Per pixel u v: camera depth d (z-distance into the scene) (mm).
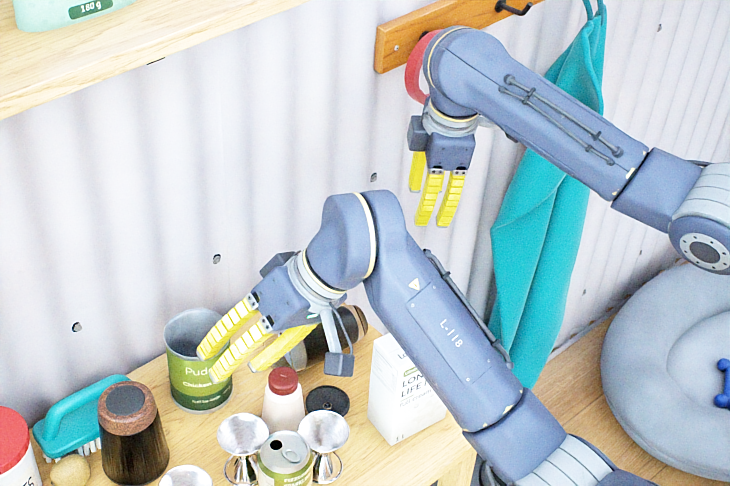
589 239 2317
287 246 1523
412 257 1013
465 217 1872
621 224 2417
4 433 1182
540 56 1751
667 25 1998
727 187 1093
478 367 1024
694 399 2379
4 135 1070
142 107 1189
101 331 1347
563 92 1167
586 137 1146
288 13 1257
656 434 2237
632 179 1137
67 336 1321
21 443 1173
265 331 1062
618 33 1893
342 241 1001
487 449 1036
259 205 1451
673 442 2218
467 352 1022
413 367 1249
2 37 907
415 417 1330
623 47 1917
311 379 1421
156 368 1423
